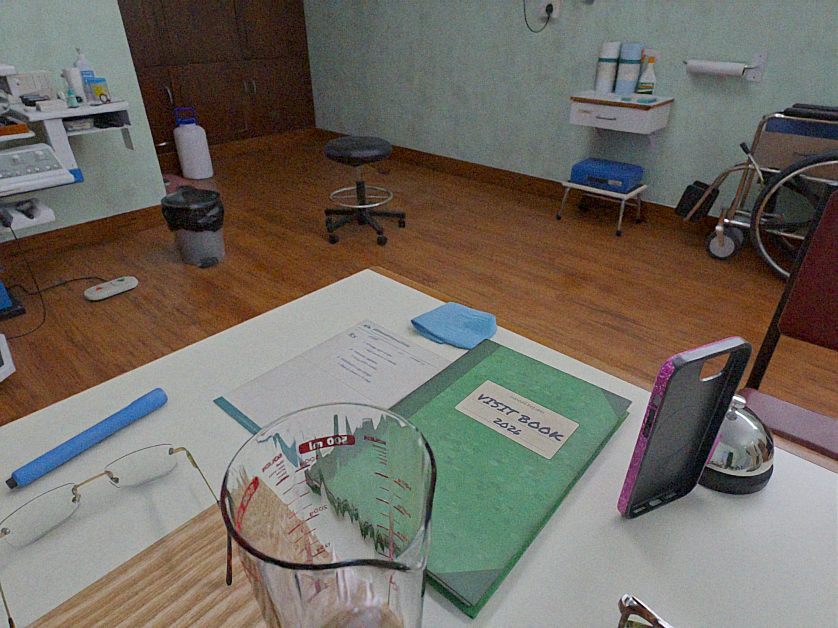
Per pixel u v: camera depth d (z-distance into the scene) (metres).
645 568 0.368
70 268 2.497
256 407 0.512
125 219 2.827
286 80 4.423
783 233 2.364
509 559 0.356
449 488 0.408
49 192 2.541
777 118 2.223
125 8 3.409
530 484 0.412
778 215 2.471
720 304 2.216
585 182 2.894
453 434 0.459
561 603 0.346
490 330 0.627
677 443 0.389
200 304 2.201
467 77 3.514
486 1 3.218
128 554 0.376
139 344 1.941
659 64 2.707
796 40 2.307
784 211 2.579
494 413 0.483
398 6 3.675
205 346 0.605
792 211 2.557
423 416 0.479
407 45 3.750
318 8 4.210
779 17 2.316
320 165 4.115
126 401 0.521
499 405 0.493
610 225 3.010
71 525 0.396
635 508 0.409
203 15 3.770
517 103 3.337
